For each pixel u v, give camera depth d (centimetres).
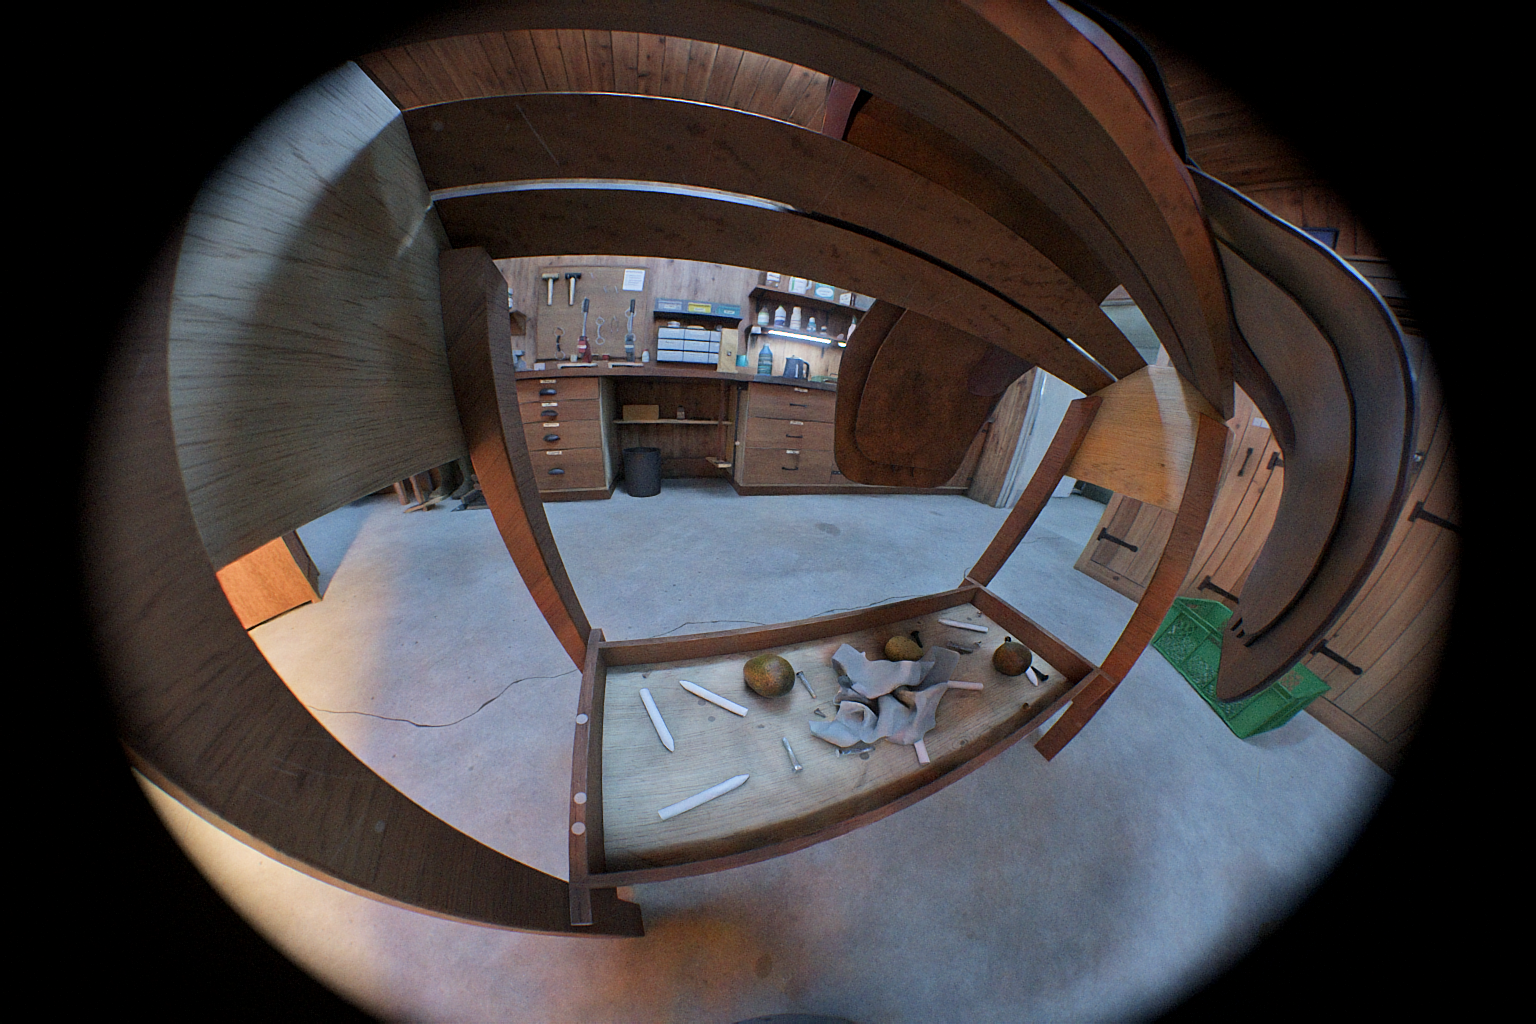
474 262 12.6
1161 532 94.1
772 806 26.8
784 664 41.8
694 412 223.6
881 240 19.2
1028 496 56.0
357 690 38.9
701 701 41.2
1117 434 39.0
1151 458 33.9
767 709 40.9
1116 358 30.9
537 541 29.3
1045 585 120.9
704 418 214.2
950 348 36.2
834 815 25.8
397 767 28.9
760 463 196.9
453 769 33.8
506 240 13.5
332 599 60.6
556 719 51.5
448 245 11.6
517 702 52.8
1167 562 30.5
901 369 39.5
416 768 30.6
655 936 17.5
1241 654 8.7
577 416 149.6
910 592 112.5
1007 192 13.9
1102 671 38.5
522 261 129.4
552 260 136.3
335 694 34.9
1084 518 257.2
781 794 28.4
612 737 33.2
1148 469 34.6
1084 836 25.9
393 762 29.3
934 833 34.1
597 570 109.2
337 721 29.9
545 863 24.3
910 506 222.6
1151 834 20.3
